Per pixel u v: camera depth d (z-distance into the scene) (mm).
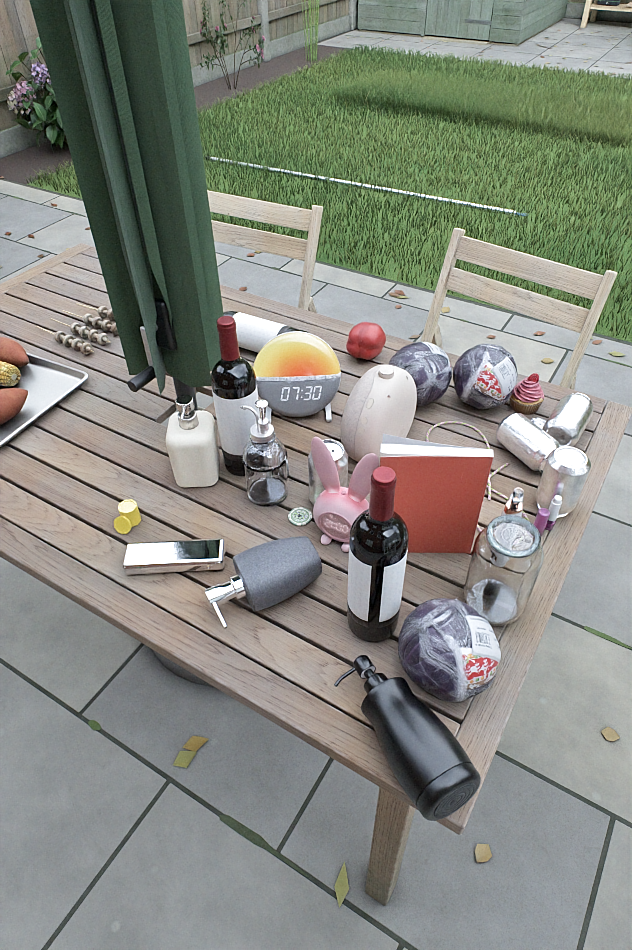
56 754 1536
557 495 1012
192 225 1054
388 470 729
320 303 3061
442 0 7104
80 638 1764
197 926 1284
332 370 1214
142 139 916
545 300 1652
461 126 4831
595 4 7685
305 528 1065
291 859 1366
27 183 4393
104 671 1691
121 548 1040
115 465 1184
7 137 4641
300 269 3317
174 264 1040
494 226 3612
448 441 1215
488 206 3801
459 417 1267
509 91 5292
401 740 733
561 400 1216
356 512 979
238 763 1513
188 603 961
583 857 1359
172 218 979
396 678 799
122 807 1447
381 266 3326
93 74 843
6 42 4420
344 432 1124
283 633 921
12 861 1373
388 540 764
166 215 984
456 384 1256
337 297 3099
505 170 4294
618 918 1281
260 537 1052
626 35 7321
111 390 1352
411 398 1150
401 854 1127
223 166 4448
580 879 1330
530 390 1237
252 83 6064
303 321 1541
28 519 1090
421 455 882
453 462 884
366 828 1407
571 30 7581
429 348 1225
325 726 822
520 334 2835
